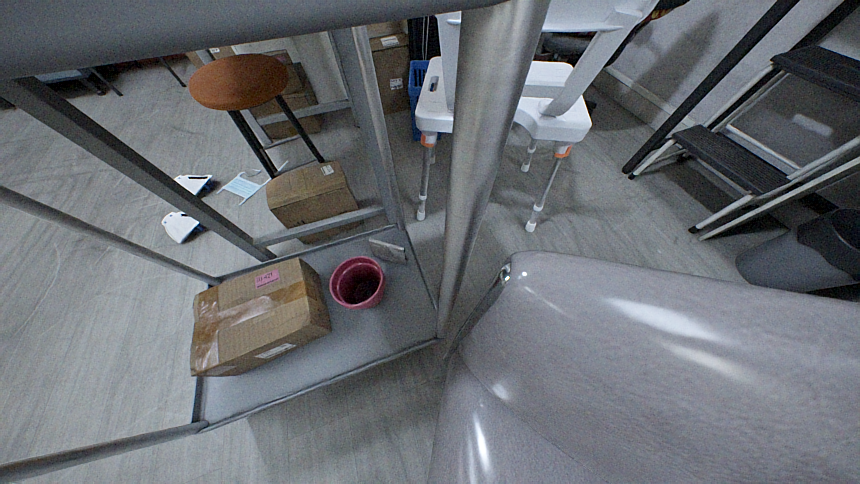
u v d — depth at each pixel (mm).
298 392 548
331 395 691
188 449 633
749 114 977
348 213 837
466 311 809
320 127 1309
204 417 543
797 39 827
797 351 81
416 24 1053
